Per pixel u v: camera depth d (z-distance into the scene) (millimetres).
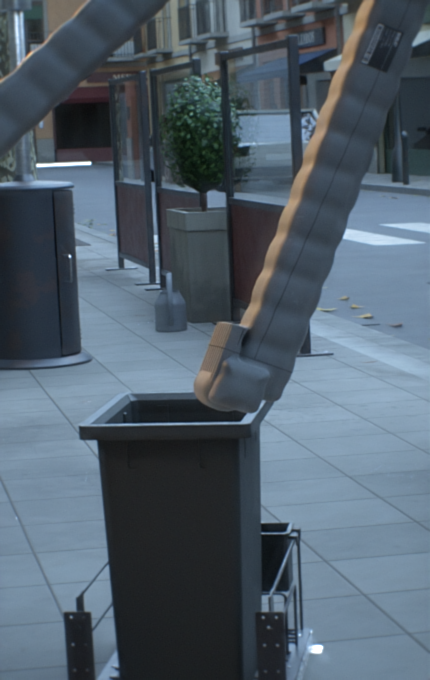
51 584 3789
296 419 5804
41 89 841
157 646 2824
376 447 5248
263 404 2904
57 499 4674
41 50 841
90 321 9048
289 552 3053
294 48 7188
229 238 8629
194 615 2807
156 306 8477
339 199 868
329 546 4039
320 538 4121
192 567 2793
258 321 864
